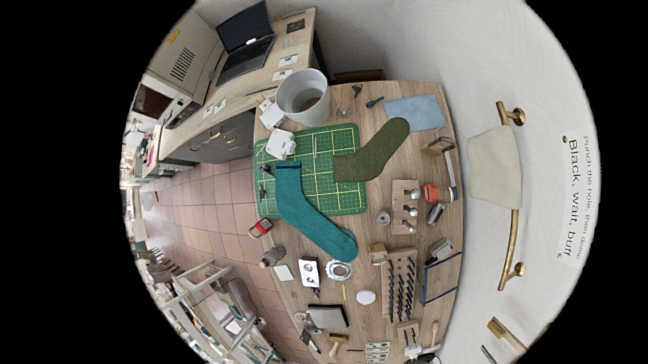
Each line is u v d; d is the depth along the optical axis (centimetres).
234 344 55.4
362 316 36.8
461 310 34.2
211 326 45.8
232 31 32.3
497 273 23.2
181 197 129.0
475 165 25.6
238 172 129.3
